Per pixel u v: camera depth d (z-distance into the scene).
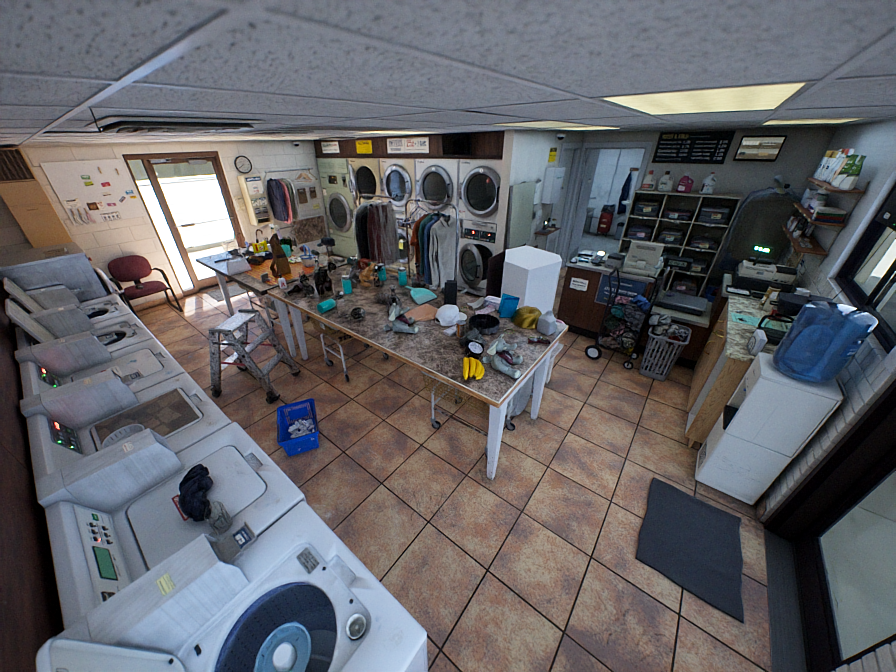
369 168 5.552
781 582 1.745
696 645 1.539
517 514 2.122
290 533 1.164
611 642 1.560
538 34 0.461
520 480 2.337
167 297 5.075
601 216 8.063
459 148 4.251
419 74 0.712
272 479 1.357
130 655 0.766
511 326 2.480
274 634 1.009
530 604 1.703
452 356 2.145
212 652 0.904
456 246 3.236
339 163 5.939
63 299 2.832
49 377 1.862
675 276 5.138
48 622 0.818
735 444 2.030
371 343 2.346
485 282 4.971
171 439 1.553
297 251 4.370
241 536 1.026
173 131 1.638
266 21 0.398
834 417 1.702
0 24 0.368
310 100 1.078
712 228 4.617
